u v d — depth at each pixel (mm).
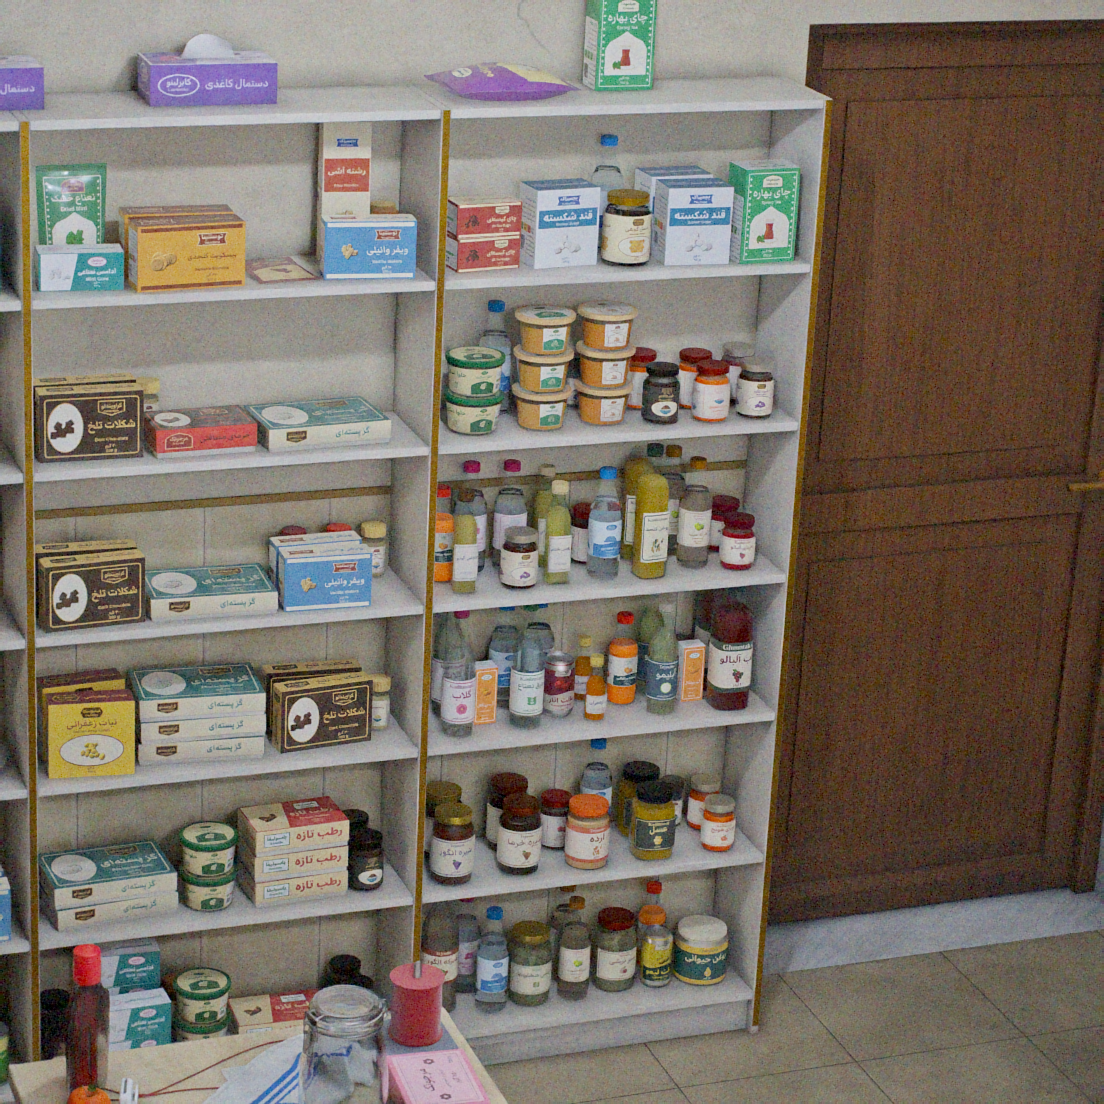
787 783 6662
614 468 5809
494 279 5510
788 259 5732
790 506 5902
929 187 6272
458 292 5747
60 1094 4165
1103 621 6782
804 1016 6376
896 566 6562
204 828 5798
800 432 5840
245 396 5667
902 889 6854
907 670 6665
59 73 5336
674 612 6155
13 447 5398
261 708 5676
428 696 5751
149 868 5757
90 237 5372
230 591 5582
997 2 5939
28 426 5289
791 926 6771
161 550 5713
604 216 5619
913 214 6280
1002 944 6737
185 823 5927
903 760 6743
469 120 5636
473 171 5674
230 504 5725
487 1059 6112
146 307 5539
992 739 6810
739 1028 6308
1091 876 6995
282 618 5592
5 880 5636
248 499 5735
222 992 5849
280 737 5723
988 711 6780
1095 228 6454
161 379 5597
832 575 6512
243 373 5650
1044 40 6240
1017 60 6234
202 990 5844
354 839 5872
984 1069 6198
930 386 6437
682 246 5656
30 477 5322
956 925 6815
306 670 5797
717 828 6127
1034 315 6467
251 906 5823
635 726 5943
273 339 5648
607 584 5841
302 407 5621
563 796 6108
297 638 5876
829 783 6694
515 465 5808
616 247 5611
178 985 5859
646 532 5838
